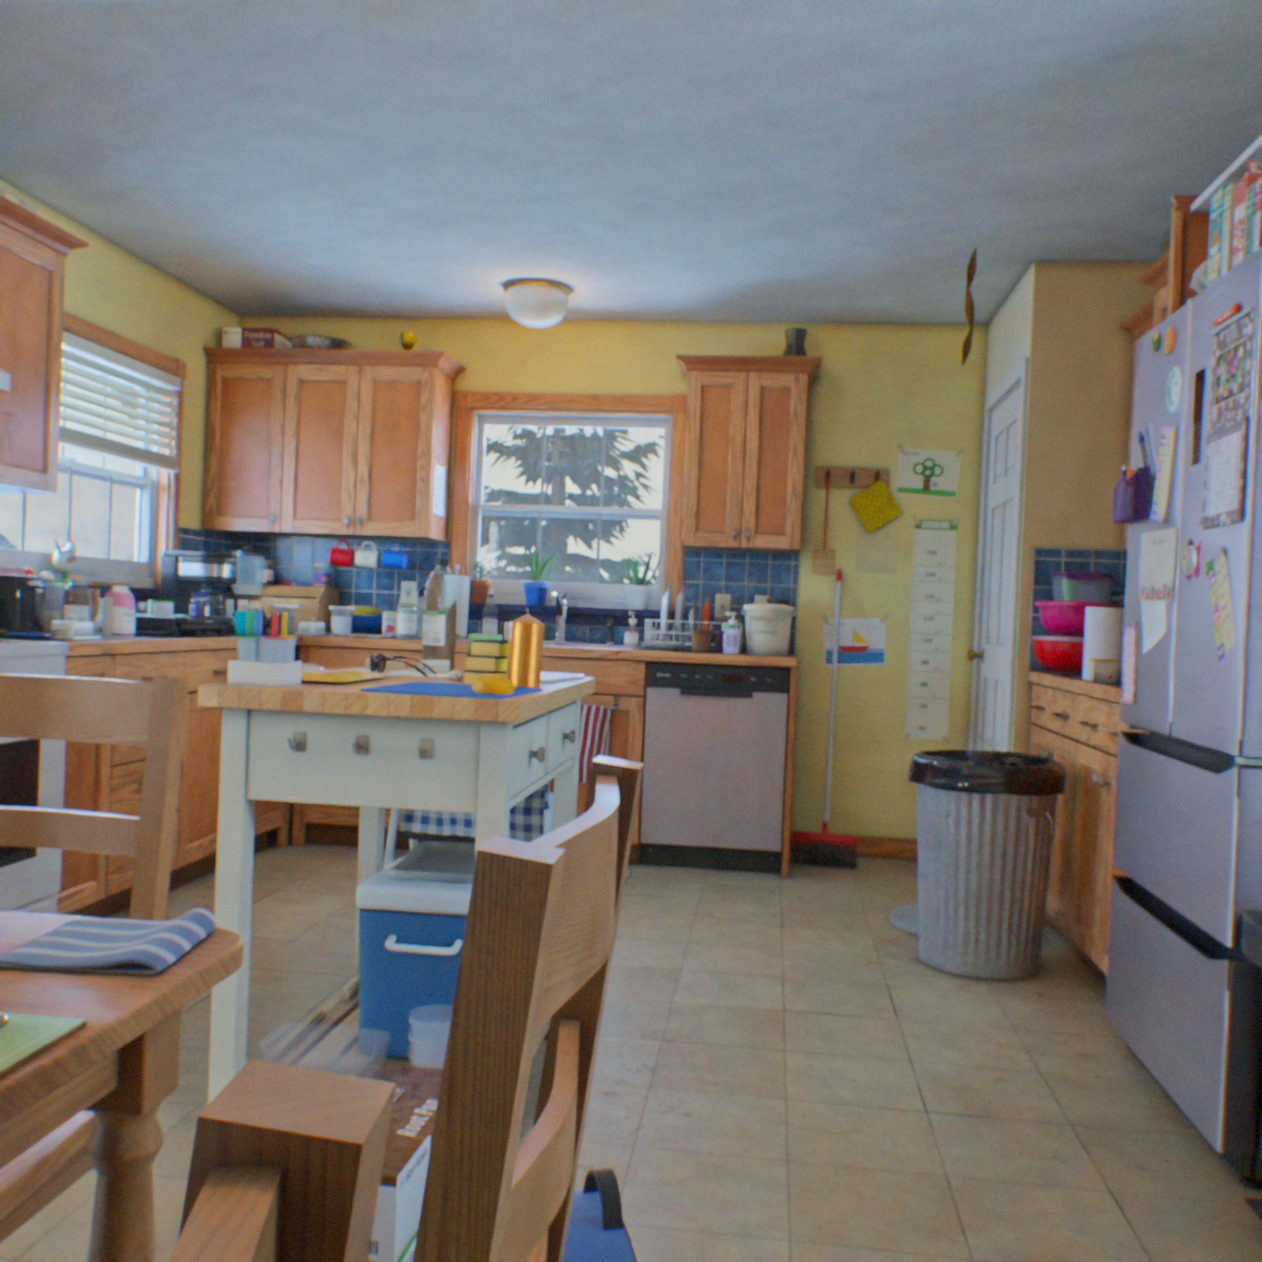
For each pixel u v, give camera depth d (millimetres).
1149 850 2759
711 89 3117
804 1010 3276
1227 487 2359
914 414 5450
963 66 2932
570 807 2934
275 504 5484
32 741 3221
